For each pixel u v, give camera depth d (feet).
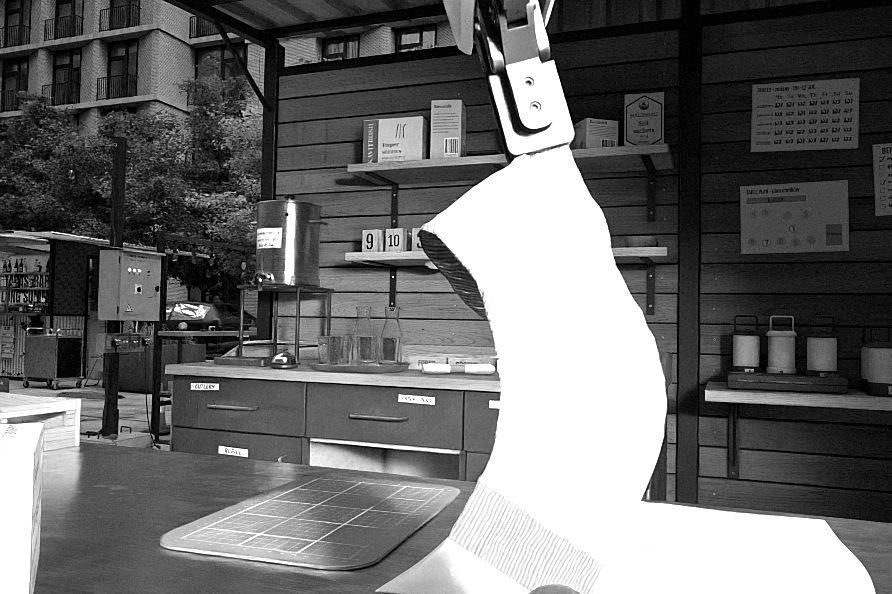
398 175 8.519
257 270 8.433
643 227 7.980
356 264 9.216
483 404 6.494
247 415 7.372
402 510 2.152
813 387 6.461
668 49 7.954
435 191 8.869
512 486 1.072
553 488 1.102
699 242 7.824
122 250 18.152
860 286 7.214
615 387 1.153
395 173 8.407
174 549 1.768
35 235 35.555
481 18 1.103
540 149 1.123
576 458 1.122
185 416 7.646
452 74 8.846
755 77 7.628
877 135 7.209
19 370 38.639
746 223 7.600
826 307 7.317
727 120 7.711
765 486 7.452
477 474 6.489
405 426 6.753
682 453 7.710
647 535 1.968
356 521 2.024
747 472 7.513
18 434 1.515
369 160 8.518
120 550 1.759
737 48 7.707
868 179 7.222
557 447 1.108
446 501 2.271
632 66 8.092
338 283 9.292
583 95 8.308
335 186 9.369
